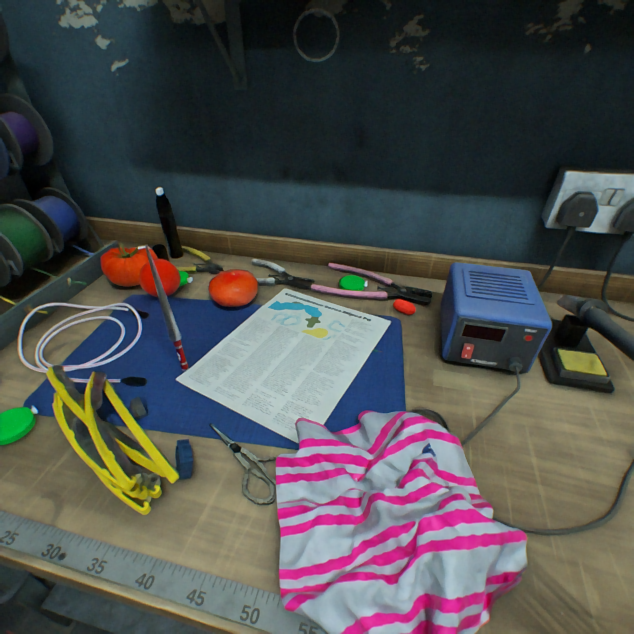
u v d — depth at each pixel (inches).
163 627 32.25
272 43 22.33
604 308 19.16
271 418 18.03
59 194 27.44
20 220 24.49
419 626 11.45
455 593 10.54
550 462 16.23
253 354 21.62
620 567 13.04
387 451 14.73
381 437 15.94
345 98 23.17
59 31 24.82
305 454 14.61
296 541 13.04
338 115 23.86
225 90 24.58
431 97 22.05
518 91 20.88
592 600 12.28
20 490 15.32
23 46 26.00
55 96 27.69
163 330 23.46
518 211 24.77
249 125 25.58
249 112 25.06
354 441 16.75
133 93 26.16
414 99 22.32
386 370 20.60
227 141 26.63
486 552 11.44
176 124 26.77
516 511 14.57
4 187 29.84
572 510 14.59
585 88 20.11
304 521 13.34
